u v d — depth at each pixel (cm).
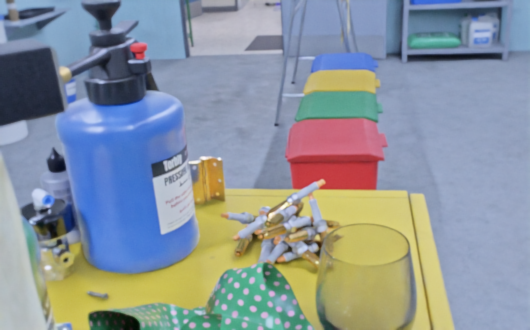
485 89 448.1
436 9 557.4
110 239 61.3
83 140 56.7
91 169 58.1
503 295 209.7
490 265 227.7
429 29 565.9
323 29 566.3
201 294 58.9
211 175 77.6
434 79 482.8
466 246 241.5
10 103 21.6
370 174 214.1
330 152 211.5
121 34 57.8
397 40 574.6
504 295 209.7
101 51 56.2
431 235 67.7
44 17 441.6
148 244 61.7
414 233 70.0
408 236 67.1
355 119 244.1
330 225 64.7
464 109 406.3
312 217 64.6
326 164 213.7
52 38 513.0
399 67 526.8
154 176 59.3
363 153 209.1
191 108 445.3
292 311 49.9
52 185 66.4
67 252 60.6
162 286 60.6
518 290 211.9
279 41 668.4
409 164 323.2
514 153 329.2
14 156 370.0
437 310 54.9
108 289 60.6
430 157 330.7
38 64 21.8
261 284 46.7
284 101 448.6
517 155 326.4
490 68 505.5
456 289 214.6
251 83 504.0
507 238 245.5
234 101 456.2
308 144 220.3
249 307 47.0
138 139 56.9
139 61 58.3
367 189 216.9
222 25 798.6
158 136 58.0
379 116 402.6
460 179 301.6
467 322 197.1
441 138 357.2
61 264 60.4
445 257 234.7
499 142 345.9
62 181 66.4
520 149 334.1
